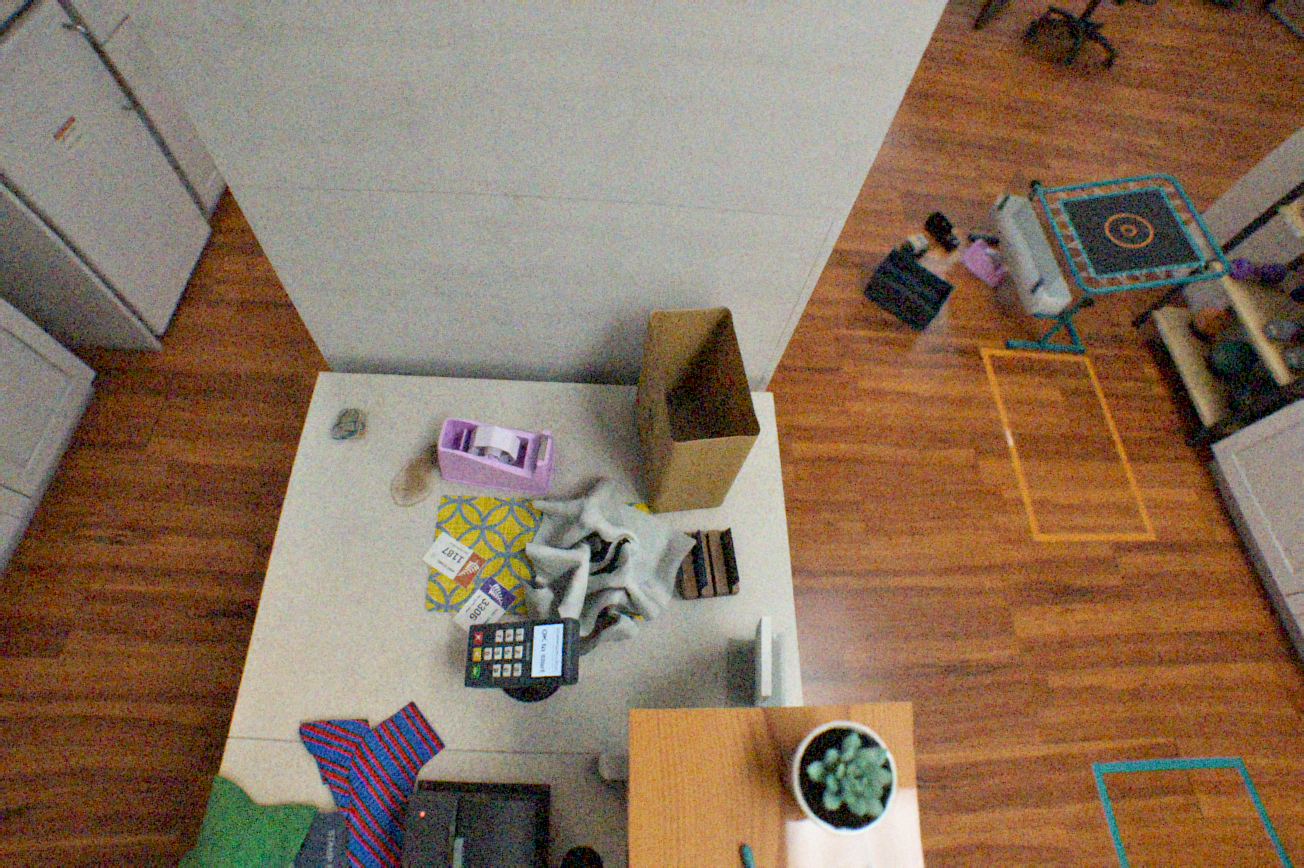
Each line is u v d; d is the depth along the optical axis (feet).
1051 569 6.115
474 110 2.286
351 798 2.554
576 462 3.523
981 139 9.582
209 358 6.258
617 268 3.070
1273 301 6.586
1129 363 7.613
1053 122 10.138
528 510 3.353
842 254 7.915
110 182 5.324
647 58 2.123
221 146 2.357
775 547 3.404
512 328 3.472
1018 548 6.194
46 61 4.640
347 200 2.641
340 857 2.445
